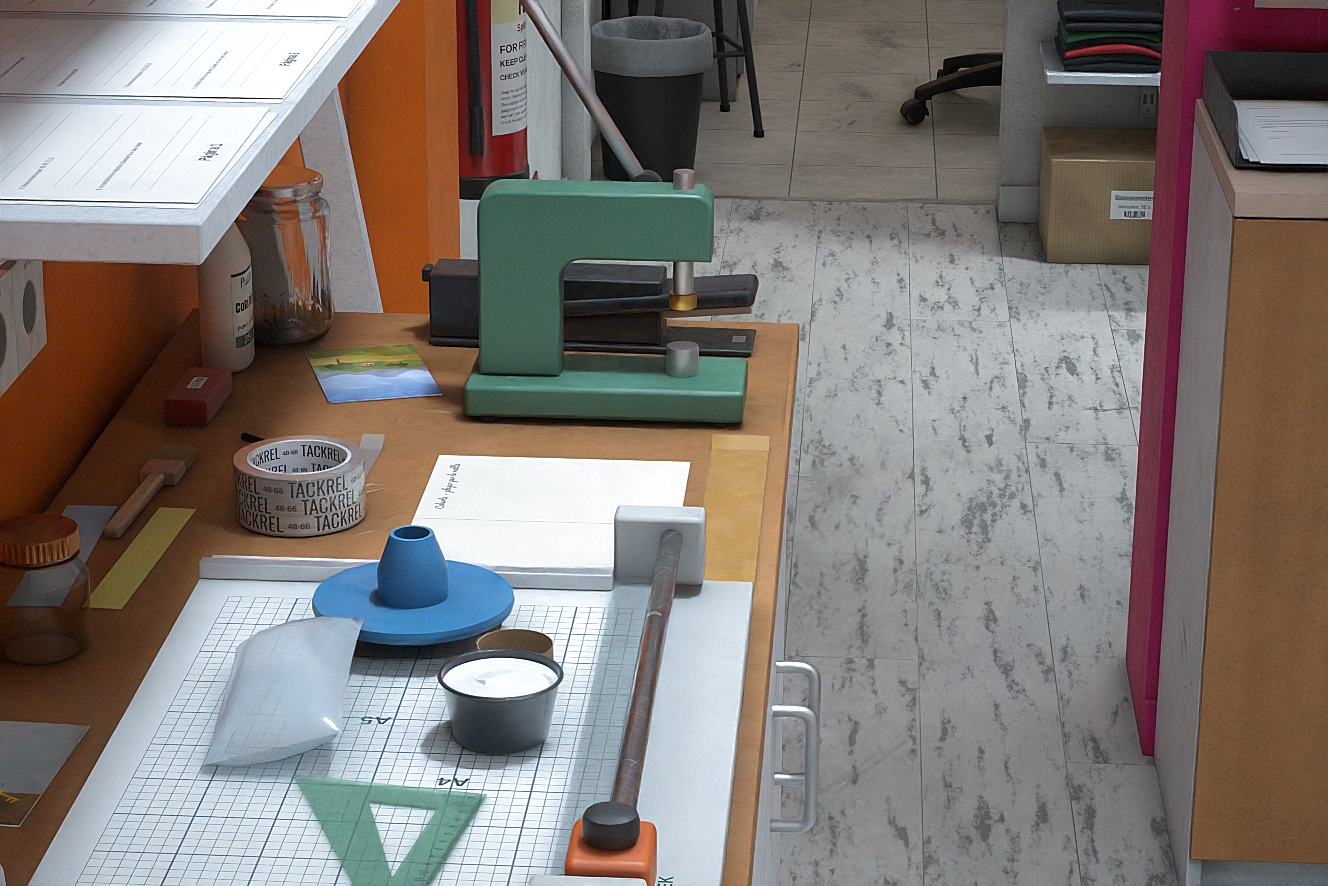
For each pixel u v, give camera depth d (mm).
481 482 2520
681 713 2041
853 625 4564
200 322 2780
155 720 2008
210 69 1859
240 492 2412
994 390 5603
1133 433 5383
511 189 2620
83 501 2475
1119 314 6050
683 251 2622
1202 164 3739
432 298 2855
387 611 2105
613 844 1709
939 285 6234
